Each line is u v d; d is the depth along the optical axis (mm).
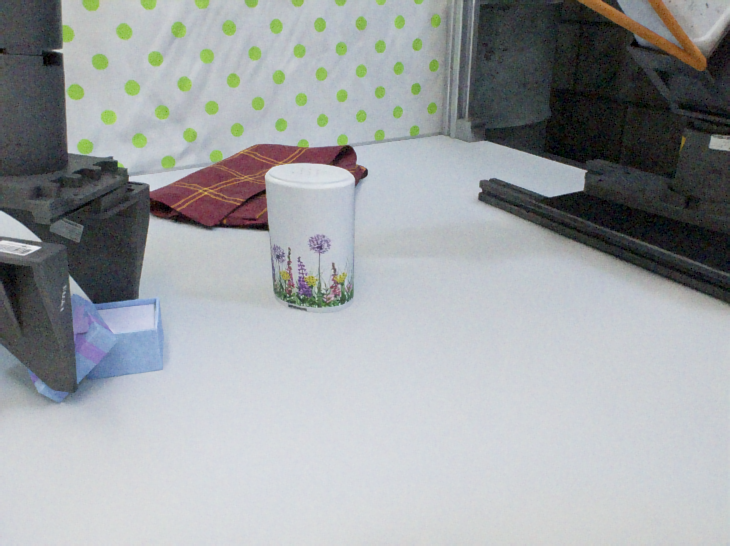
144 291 452
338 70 799
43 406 330
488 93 1628
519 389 344
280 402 333
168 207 604
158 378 353
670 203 513
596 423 317
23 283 298
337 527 257
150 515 263
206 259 504
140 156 715
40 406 330
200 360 370
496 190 612
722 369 361
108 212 330
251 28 728
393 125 866
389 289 455
